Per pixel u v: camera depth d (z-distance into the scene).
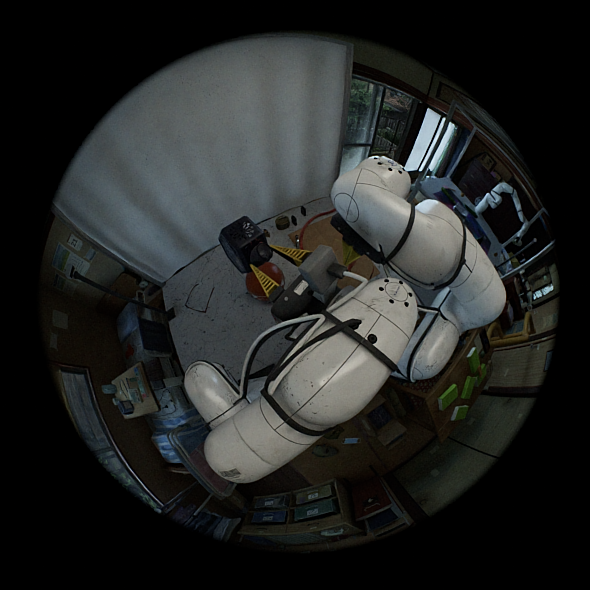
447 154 1.523
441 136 0.434
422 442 0.992
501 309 0.089
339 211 0.180
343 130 0.483
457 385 0.658
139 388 0.673
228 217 0.724
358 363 0.100
